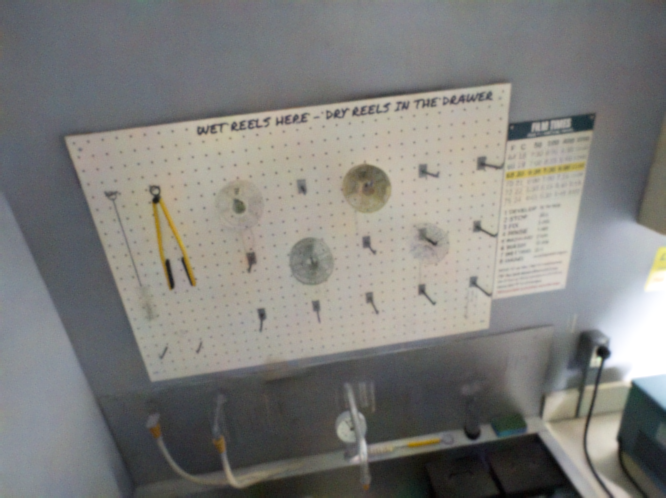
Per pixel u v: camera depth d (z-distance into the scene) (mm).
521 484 1052
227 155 793
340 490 1186
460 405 1174
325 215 868
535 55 807
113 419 1047
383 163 836
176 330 941
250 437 1129
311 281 866
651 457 1021
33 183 796
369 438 1186
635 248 1028
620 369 1200
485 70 808
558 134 877
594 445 1152
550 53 809
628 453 1094
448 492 1051
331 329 991
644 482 1054
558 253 1003
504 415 1213
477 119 821
